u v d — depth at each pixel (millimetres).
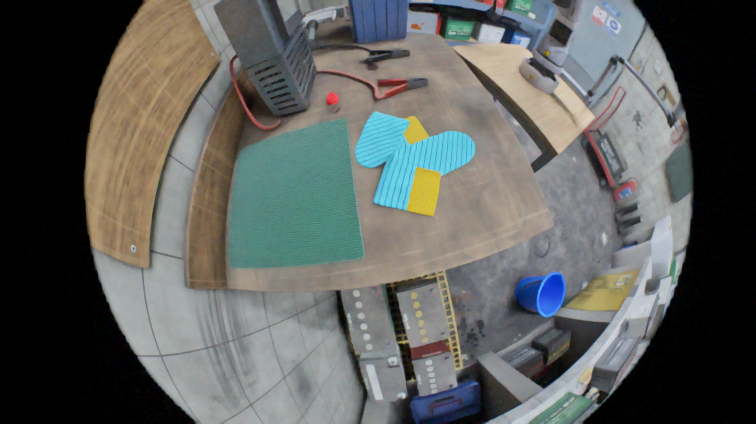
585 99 290
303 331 413
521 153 296
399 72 391
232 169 296
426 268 229
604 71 180
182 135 171
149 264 73
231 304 212
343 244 242
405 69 396
